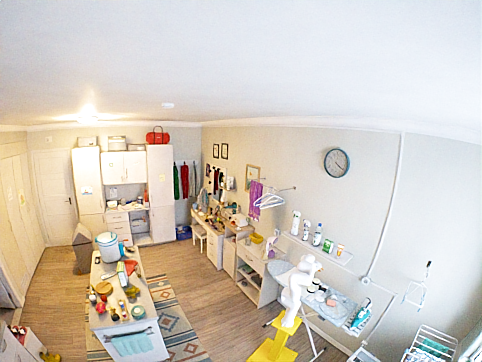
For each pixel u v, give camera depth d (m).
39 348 0.798
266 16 0.315
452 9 0.084
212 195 4.067
